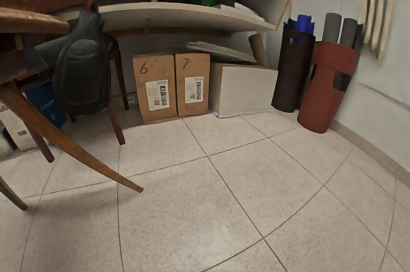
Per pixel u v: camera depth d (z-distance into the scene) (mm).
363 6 283
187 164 481
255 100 861
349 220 262
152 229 287
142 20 519
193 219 319
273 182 418
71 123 699
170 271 210
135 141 576
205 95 768
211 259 237
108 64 326
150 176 426
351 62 417
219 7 480
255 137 635
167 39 823
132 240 255
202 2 447
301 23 587
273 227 293
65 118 715
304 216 307
